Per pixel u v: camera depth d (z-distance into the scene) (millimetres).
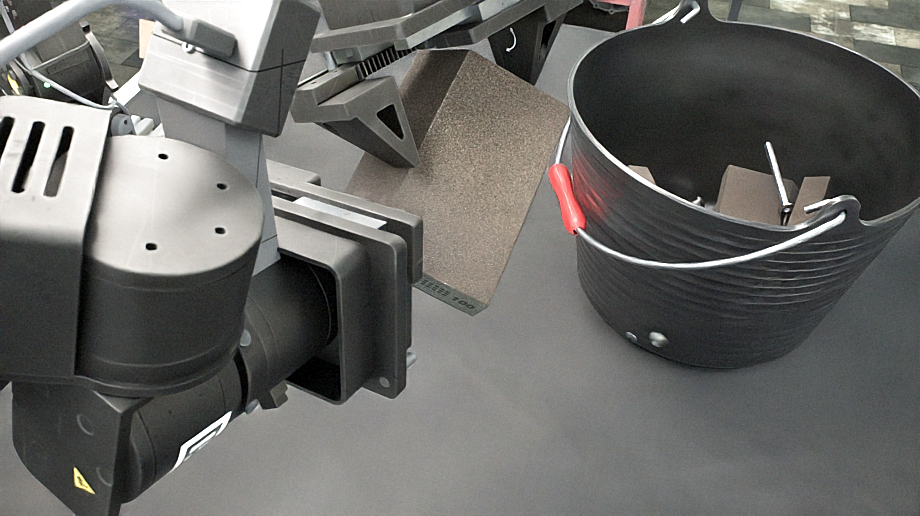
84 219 194
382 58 400
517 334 836
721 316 727
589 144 699
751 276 676
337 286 285
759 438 753
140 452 241
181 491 699
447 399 775
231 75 237
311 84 383
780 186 817
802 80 861
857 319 864
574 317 855
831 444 750
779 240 635
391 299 300
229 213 224
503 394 781
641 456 736
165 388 229
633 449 741
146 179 223
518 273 900
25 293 197
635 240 713
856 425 766
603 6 3103
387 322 306
